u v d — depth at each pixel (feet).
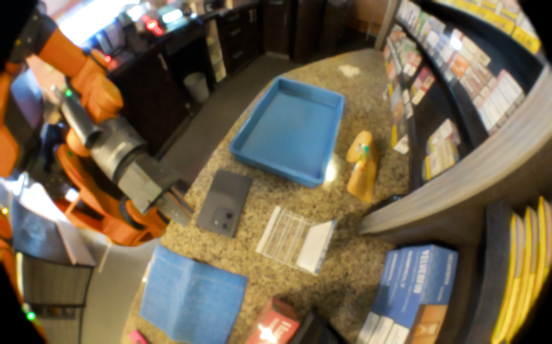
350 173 1.299
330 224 0.782
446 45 0.649
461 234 0.492
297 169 1.294
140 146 0.692
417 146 0.942
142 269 2.900
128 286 2.594
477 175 0.282
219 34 4.332
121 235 1.413
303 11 4.713
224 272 0.929
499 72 0.436
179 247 0.992
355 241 1.047
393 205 0.773
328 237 0.724
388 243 1.017
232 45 4.996
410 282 0.614
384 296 0.756
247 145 1.389
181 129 4.925
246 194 1.162
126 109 2.675
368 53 2.515
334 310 0.821
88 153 0.590
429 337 0.336
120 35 1.907
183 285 0.839
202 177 1.253
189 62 4.912
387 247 1.013
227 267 0.956
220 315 0.786
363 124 1.565
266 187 1.230
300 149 1.382
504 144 0.177
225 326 0.749
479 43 0.598
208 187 1.216
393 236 0.861
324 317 0.772
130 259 2.962
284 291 0.894
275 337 0.546
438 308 0.418
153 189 0.617
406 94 1.279
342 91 1.809
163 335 0.641
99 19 1.176
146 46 2.418
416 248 0.712
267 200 1.184
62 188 0.728
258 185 1.236
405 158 1.389
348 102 1.716
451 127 0.698
